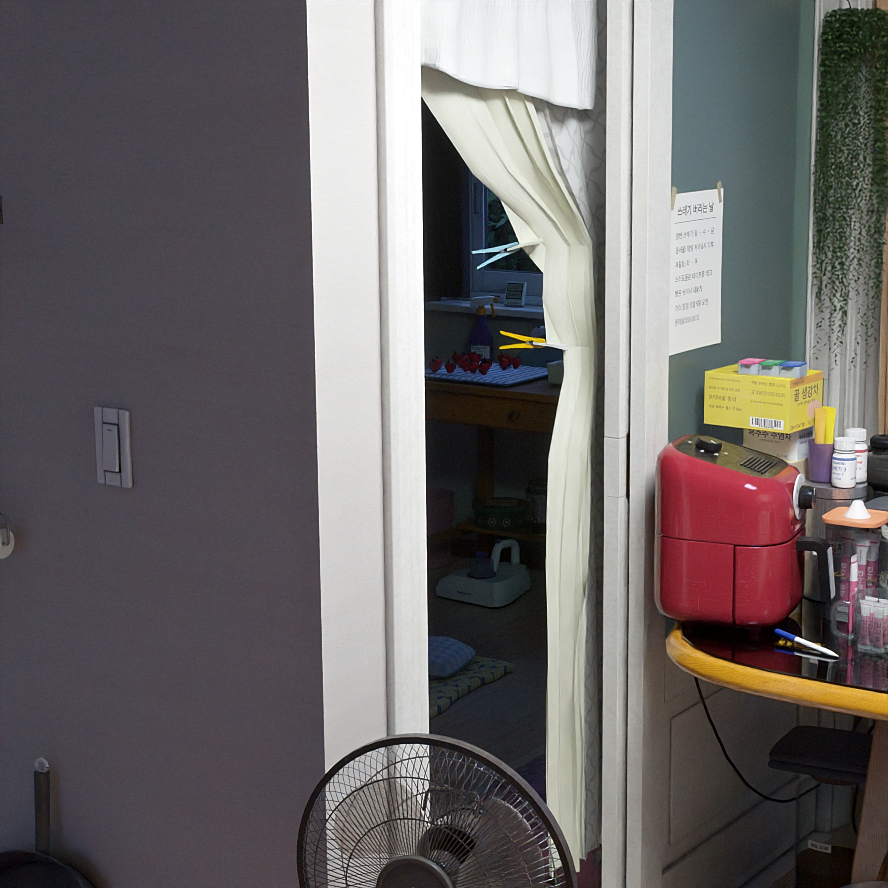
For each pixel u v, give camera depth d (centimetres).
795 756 384.7
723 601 335.1
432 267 654.6
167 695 292.0
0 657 313.3
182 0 266.8
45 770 307.0
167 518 285.6
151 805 298.2
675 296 354.2
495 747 487.6
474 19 310.9
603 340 362.6
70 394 293.2
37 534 303.0
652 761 363.5
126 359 285.0
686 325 358.9
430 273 656.8
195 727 289.6
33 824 315.6
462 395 604.3
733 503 331.0
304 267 262.1
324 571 270.6
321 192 261.0
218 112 266.4
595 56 343.3
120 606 294.7
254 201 265.3
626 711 361.5
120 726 299.3
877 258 395.2
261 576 276.5
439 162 645.9
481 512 636.7
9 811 318.6
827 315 407.7
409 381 279.6
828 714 425.5
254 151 263.8
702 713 380.1
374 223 271.5
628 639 357.3
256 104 262.2
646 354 344.8
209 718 287.6
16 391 300.2
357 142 266.3
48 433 297.6
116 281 283.5
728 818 396.6
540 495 624.4
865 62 394.2
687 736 375.7
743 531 331.3
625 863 367.7
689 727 376.0
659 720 364.1
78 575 299.1
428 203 650.7
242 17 261.1
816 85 392.3
